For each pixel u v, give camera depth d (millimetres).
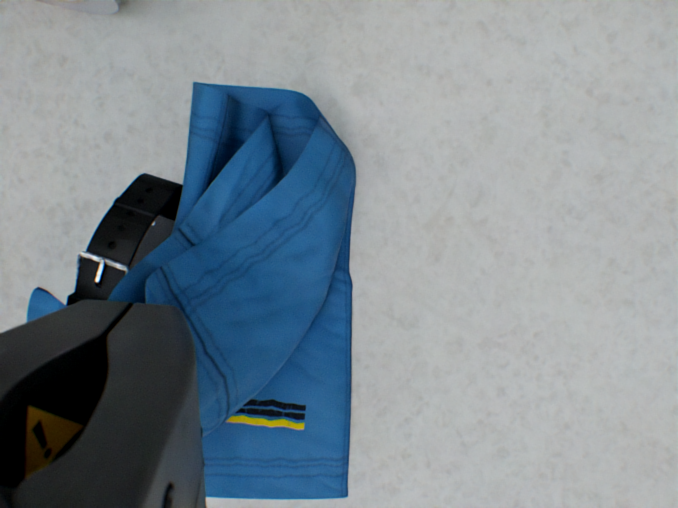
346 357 282
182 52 280
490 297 278
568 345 278
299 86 278
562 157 272
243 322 237
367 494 288
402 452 286
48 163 288
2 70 286
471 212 276
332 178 252
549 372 279
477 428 283
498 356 280
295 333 255
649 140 269
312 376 280
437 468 285
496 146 274
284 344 252
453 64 273
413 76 274
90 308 172
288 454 287
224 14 278
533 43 270
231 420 288
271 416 287
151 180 248
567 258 275
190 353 153
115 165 286
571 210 273
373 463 287
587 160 271
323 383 280
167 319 169
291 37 276
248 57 278
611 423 279
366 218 280
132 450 117
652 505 280
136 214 232
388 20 273
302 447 287
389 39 274
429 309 281
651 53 267
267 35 277
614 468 280
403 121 276
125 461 114
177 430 130
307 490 288
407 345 282
